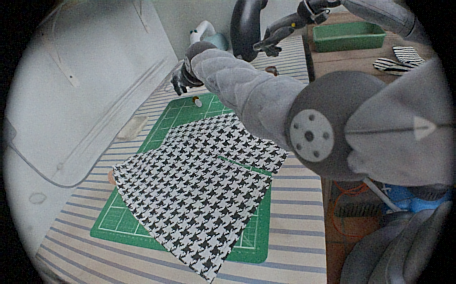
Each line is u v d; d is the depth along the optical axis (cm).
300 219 28.8
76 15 50.8
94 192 46.2
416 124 8.7
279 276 24.3
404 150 9.6
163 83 81.3
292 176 34.2
